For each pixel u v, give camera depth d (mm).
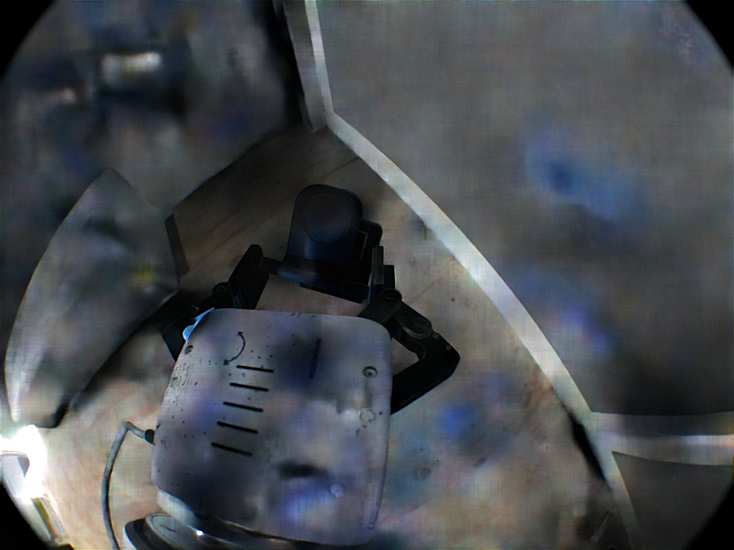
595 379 262
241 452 66
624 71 70
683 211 83
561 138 161
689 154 58
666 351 132
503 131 213
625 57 61
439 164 341
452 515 320
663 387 139
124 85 229
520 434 364
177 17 195
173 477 55
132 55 193
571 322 271
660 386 144
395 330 141
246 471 62
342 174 541
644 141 91
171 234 531
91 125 227
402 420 387
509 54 143
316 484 63
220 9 235
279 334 109
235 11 257
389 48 247
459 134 269
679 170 72
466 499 330
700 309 85
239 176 557
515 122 193
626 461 215
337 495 61
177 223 526
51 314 214
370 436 78
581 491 295
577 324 262
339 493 62
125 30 139
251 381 89
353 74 348
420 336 129
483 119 224
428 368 115
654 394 154
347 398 88
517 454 351
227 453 65
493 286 413
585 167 156
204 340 105
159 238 443
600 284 202
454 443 369
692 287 91
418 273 466
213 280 474
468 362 413
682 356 110
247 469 62
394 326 140
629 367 192
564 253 233
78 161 249
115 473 312
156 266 386
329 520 54
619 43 57
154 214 463
